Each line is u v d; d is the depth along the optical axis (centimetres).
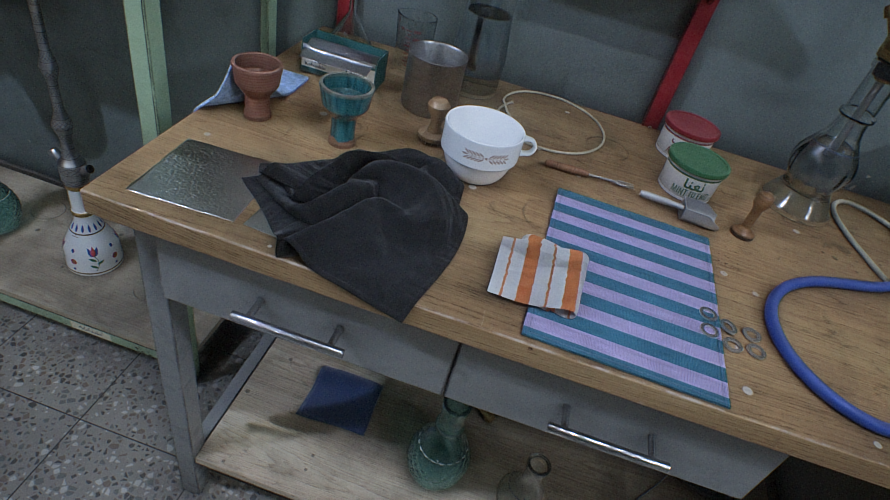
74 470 120.1
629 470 129.7
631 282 75.5
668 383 63.1
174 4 129.4
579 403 70.6
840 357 73.4
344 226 68.8
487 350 66.1
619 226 85.1
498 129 88.9
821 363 71.7
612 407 69.5
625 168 100.4
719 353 68.6
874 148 109.6
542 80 118.6
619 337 67.1
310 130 88.4
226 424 118.1
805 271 87.3
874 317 81.9
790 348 70.2
